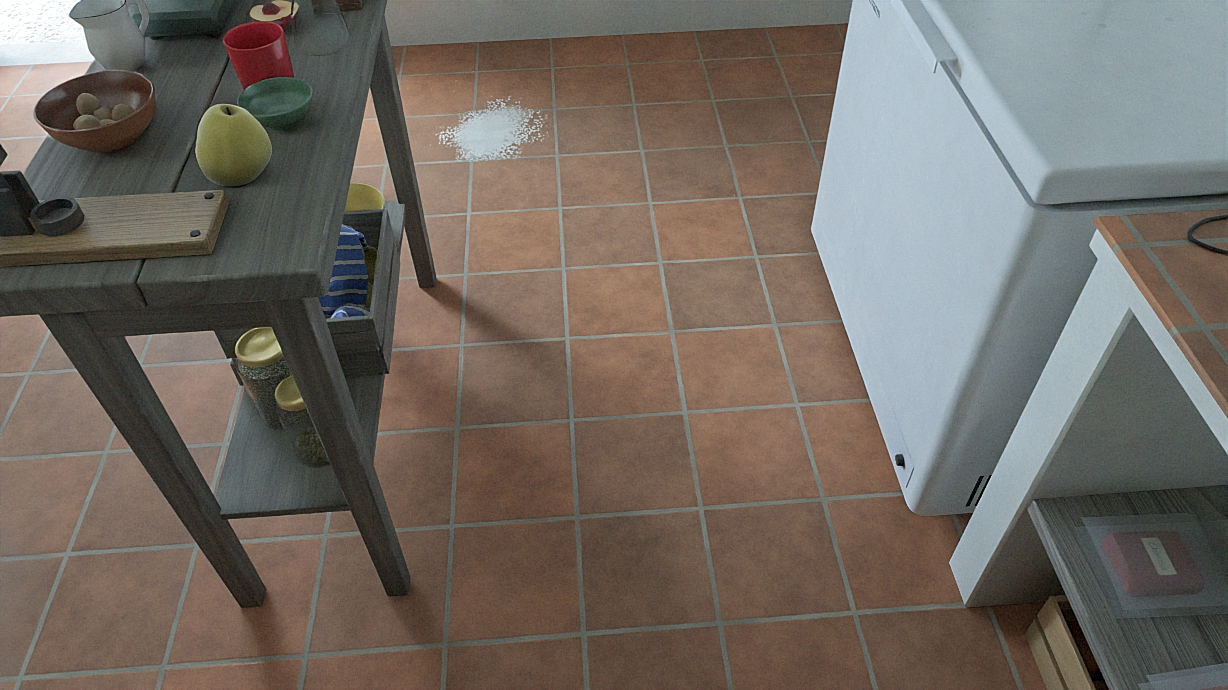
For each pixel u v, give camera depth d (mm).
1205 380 955
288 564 1765
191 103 1304
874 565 1747
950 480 1683
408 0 3024
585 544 1787
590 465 1917
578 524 1818
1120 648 1252
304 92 1268
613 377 2084
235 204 1142
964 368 1483
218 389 2075
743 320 2204
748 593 1711
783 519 1820
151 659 1637
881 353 1878
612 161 2658
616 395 2047
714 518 1824
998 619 1668
